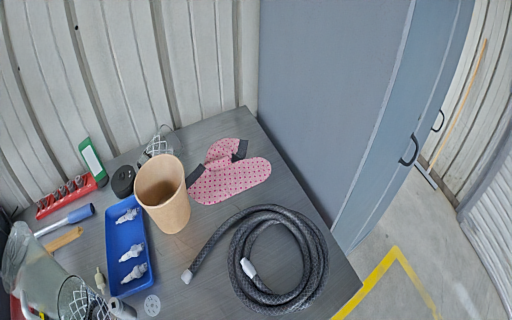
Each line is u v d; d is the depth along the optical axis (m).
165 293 0.336
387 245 1.289
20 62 0.210
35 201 0.395
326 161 0.465
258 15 0.555
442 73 0.426
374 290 1.099
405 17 0.201
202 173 0.518
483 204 1.055
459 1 0.266
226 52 0.575
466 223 1.258
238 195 0.488
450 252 1.178
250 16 0.545
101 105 0.456
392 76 0.256
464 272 1.036
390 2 0.212
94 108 0.435
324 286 0.351
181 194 0.378
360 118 0.338
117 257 0.361
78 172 0.482
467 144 1.217
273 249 0.410
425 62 0.306
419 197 1.548
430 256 1.191
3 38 0.133
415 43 0.244
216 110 0.673
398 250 1.257
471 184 1.223
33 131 0.317
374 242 1.311
